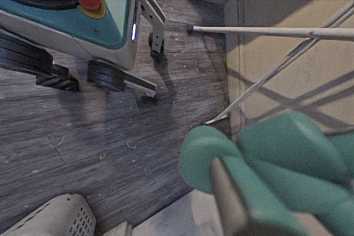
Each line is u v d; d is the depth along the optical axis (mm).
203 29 588
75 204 452
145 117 577
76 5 137
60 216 379
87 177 505
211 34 671
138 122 565
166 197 742
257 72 600
